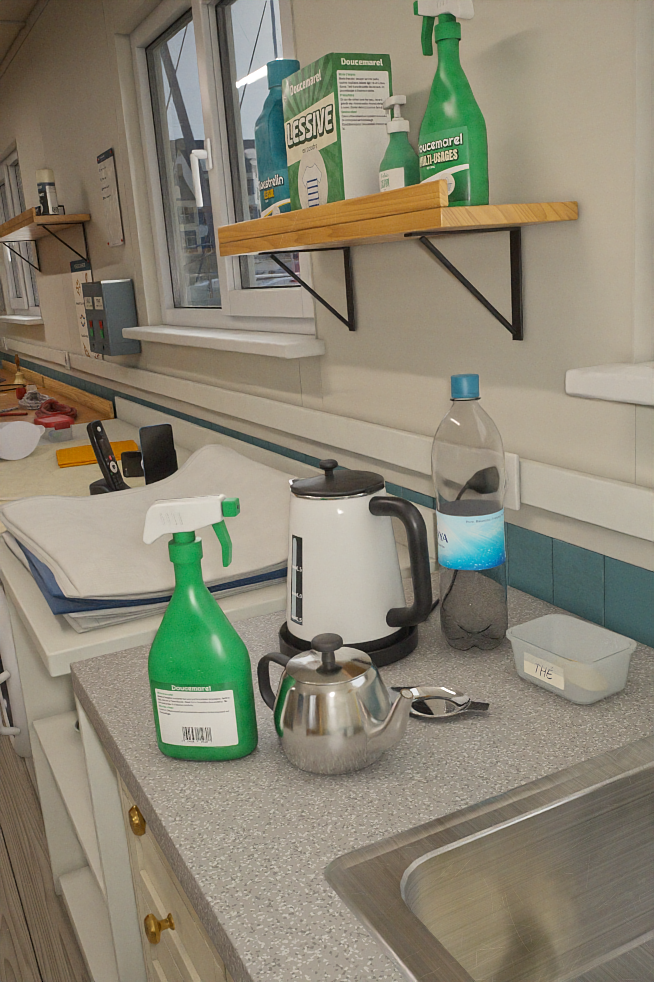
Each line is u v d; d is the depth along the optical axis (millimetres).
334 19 1542
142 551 1461
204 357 2444
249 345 1914
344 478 1111
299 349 1764
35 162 4030
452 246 1352
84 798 1707
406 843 759
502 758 881
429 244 1149
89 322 3133
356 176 1308
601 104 1046
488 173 1249
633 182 1018
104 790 1291
